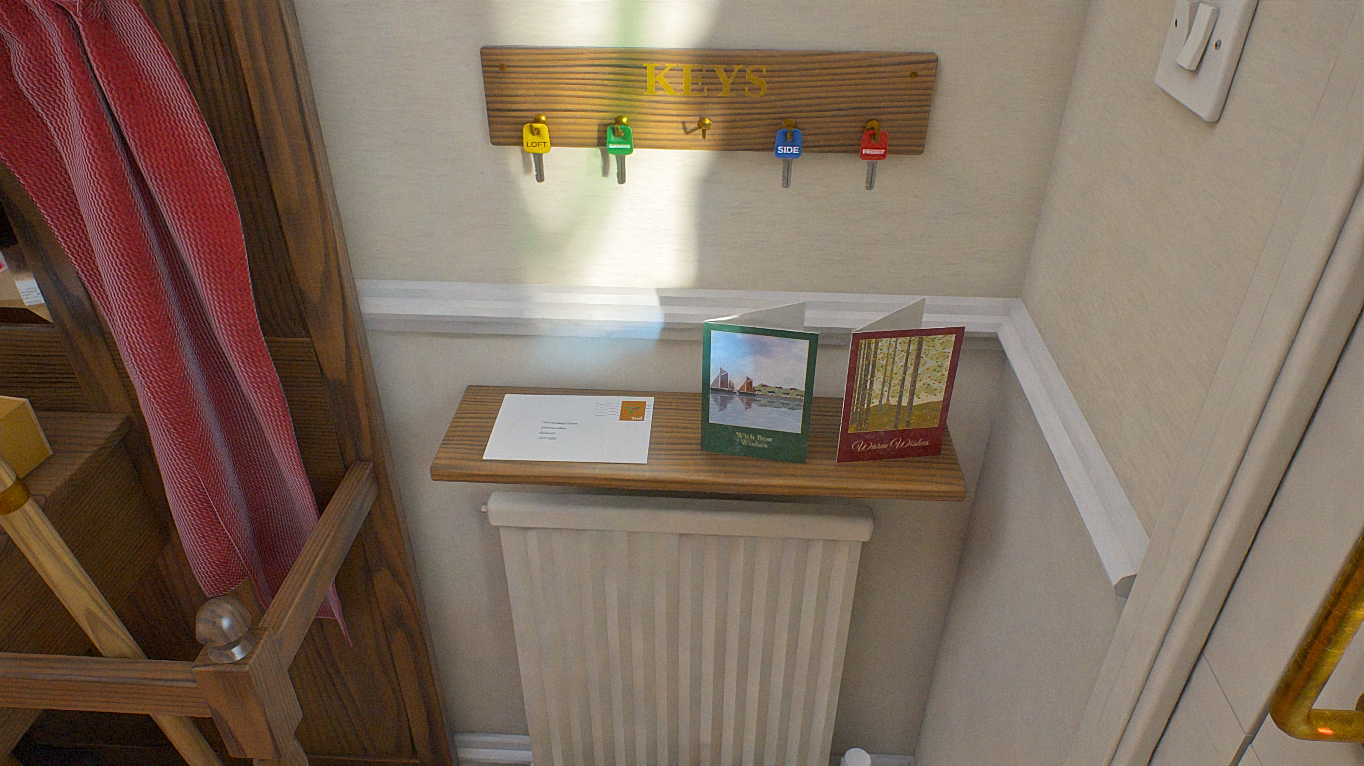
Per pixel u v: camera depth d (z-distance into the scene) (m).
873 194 0.865
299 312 0.923
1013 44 0.783
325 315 0.916
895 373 0.844
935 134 0.830
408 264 0.934
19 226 0.881
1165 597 0.553
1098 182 0.732
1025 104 0.811
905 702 1.266
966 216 0.871
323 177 0.840
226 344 0.868
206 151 0.775
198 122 0.758
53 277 0.910
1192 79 0.569
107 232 0.790
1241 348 0.490
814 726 1.199
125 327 0.838
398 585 1.125
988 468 1.006
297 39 0.781
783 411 0.866
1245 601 0.509
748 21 0.786
